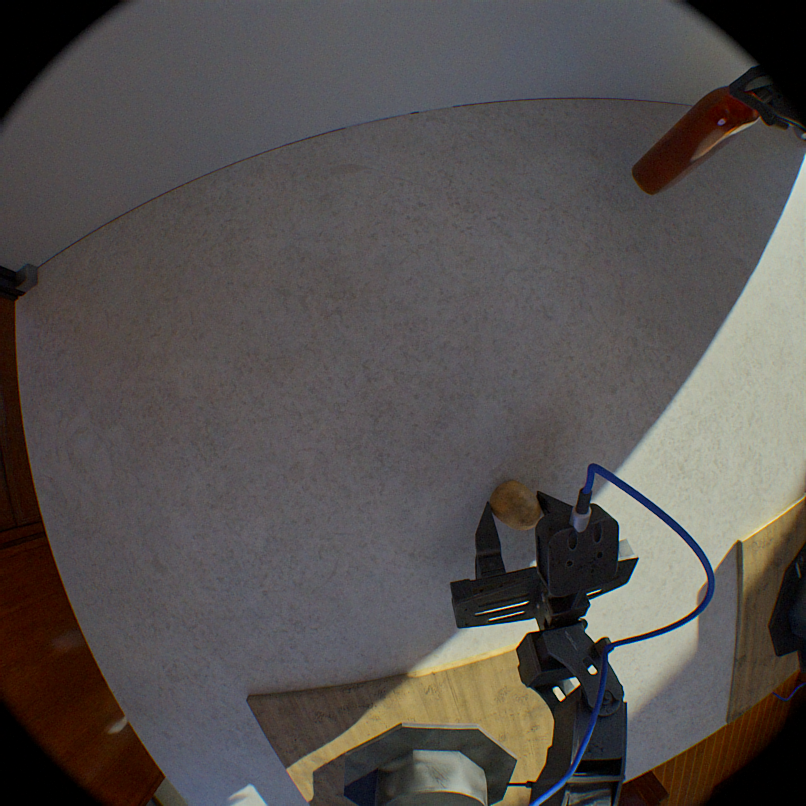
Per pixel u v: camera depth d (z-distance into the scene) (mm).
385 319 435
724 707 418
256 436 431
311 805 404
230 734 420
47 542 590
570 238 438
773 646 408
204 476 430
